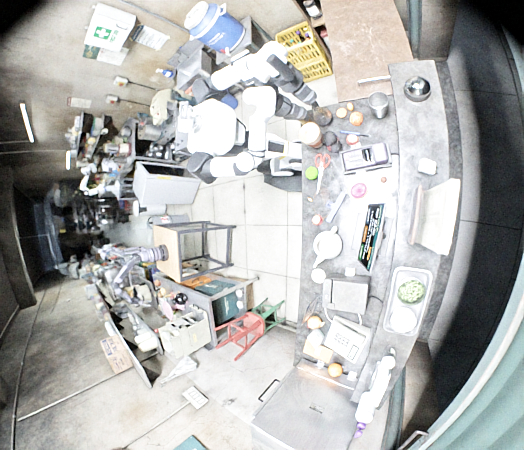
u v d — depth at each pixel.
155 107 1.429
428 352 1.132
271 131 1.693
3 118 0.733
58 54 0.503
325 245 0.820
